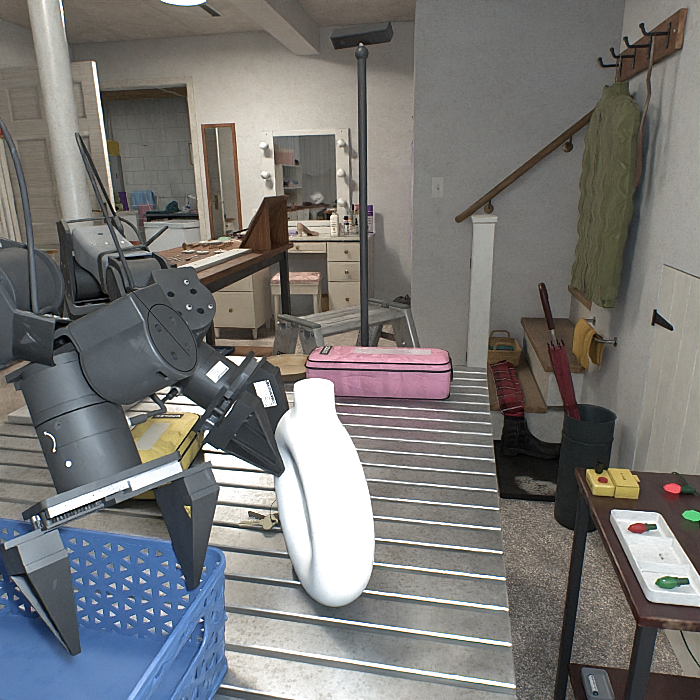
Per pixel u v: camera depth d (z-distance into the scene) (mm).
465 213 3123
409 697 466
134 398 406
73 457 395
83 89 3908
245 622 550
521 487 2237
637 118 1679
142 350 378
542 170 3064
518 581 1716
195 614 418
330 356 1098
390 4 3966
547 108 2969
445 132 3091
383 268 5002
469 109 3036
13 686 476
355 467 513
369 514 508
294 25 3806
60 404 399
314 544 509
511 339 3276
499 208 3161
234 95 4780
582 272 2125
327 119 4708
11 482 831
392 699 465
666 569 768
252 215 5064
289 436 554
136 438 810
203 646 439
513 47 2912
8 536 531
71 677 484
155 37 4720
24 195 383
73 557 519
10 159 4198
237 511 738
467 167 3126
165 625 514
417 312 3421
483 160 3100
